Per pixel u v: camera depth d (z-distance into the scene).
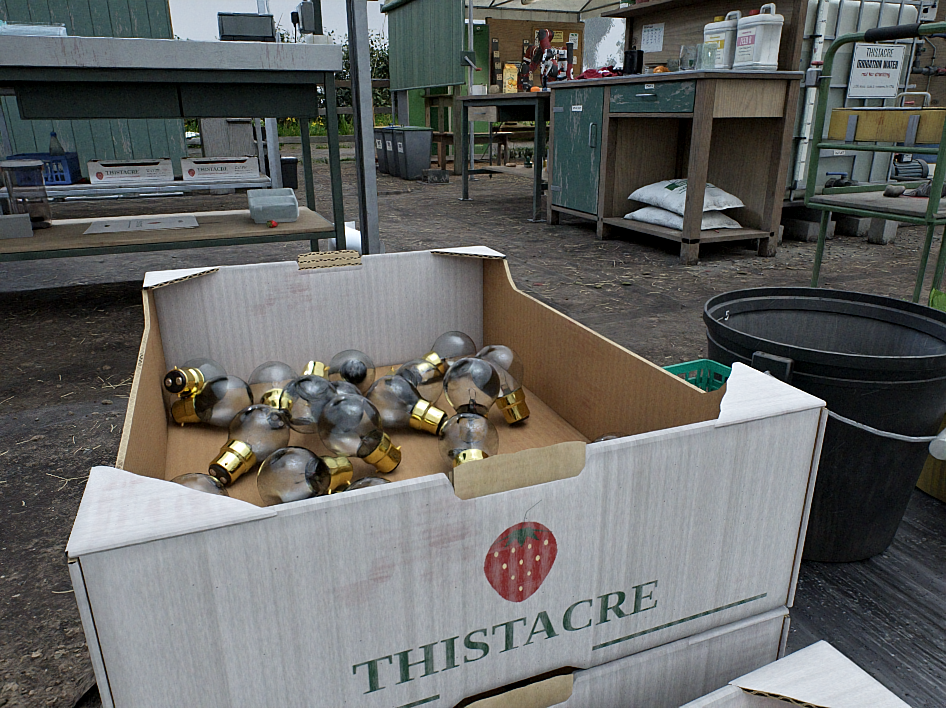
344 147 12.726
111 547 0.233
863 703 0.322
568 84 3.926
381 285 0.708
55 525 1.222
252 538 0.250
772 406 0.335
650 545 0.326
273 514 0.251
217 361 0.672
